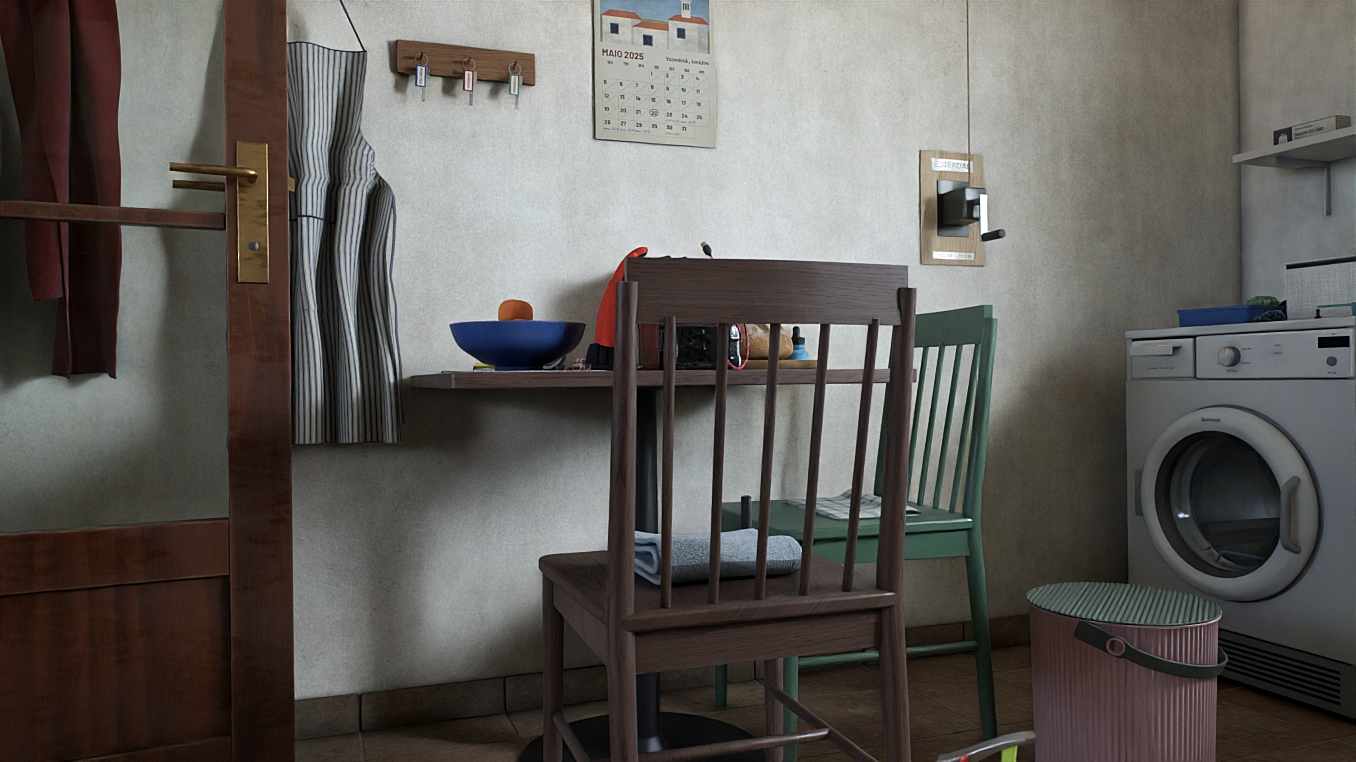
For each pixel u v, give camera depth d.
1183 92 2.819
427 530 2.067
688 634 1.171
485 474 2.110
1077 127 2.682
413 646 2.056
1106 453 2.714
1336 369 1.995
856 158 2.437
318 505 1.991
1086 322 2.691
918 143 2.501
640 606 1.181
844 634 1.238
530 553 2.144
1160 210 2.787
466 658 2.094
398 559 2.046
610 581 1.135
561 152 2.172
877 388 2.456
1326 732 1.945
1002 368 2.591
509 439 2.129
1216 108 2.864
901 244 2.482
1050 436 2.646
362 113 2.024
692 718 2.038
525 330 1.573
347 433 1.918
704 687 2.273
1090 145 2.698
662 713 2.073
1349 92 2.589
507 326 1.567
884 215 2.465
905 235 2.486
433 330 2.073
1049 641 1.648
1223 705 2.110
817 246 2.397
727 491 2.310
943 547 1.869
